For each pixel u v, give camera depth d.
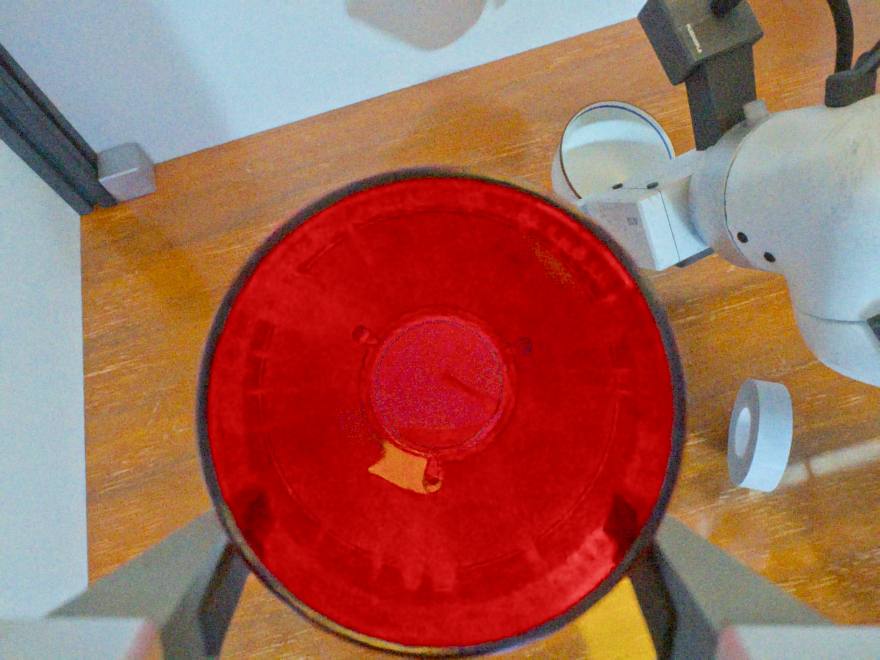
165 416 0.535
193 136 0.647
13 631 0.082
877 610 0.411
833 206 0.245
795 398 0.477
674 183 0.336
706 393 0.487
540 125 0.622
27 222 0.549
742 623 0.090
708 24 0.307
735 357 0.496
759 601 0.095
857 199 0.237
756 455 0.402
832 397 0.474
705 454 0.467
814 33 0.631
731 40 0.308
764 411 0.404
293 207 0.616
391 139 0.638
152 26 0.539
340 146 0.642
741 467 0.425
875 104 0.247
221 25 0.555
